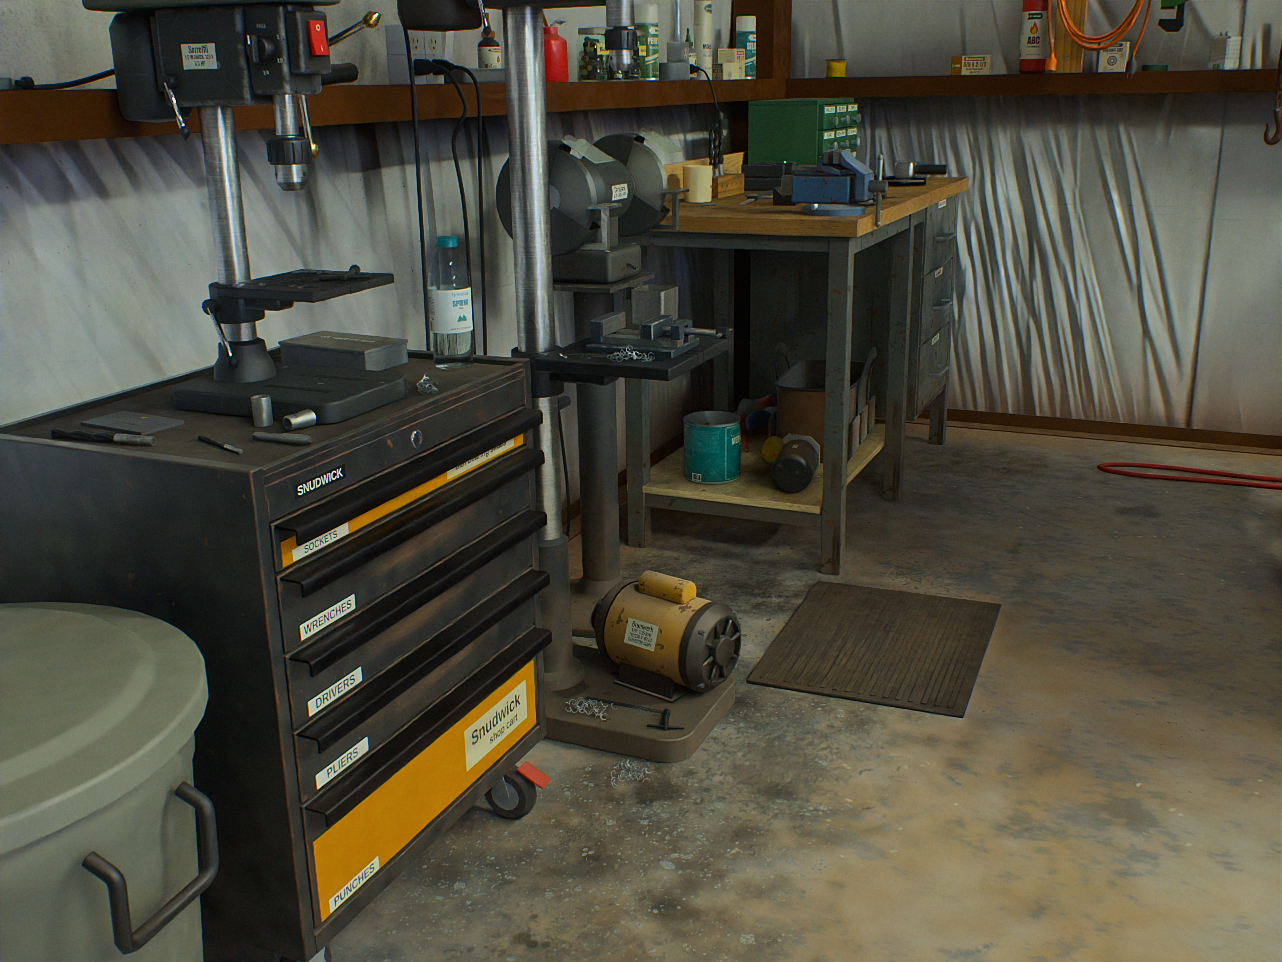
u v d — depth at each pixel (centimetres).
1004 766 234.6
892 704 257.3
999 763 235.6
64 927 118.7
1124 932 188.6
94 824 118.7
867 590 313.9
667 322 232.0
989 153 436.5
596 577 301.3
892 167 451.5
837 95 432.2
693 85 363.8
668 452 433.4
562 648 256.9
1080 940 187.0
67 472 157.6
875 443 378.1
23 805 111.5
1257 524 357.3
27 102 164.0
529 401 203.5
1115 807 220.8
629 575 329.1
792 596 313.7
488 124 307.4
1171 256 421.9
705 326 447.8
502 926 192.6
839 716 254.2
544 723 220.8
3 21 184.2
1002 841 211.6
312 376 182.2
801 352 403.1
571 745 245.0
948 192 389.9
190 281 221.0
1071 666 273.7
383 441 168.1
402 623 176.9
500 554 193.2
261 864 163.1
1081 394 447.3
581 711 247.6
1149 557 334.5
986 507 375.8
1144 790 225.8
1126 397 441.4
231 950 188.4
